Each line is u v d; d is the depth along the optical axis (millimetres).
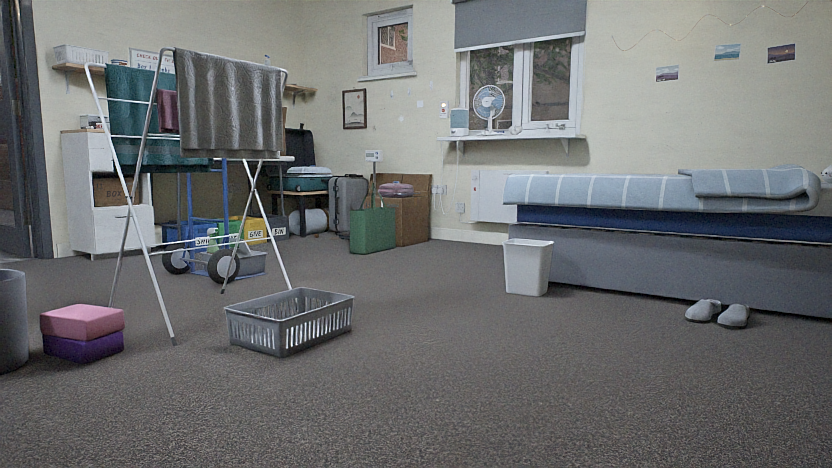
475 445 1261
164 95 1907
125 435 1301
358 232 3924
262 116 2195
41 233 3657
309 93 5538
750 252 2359
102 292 2747
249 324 1881
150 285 2910
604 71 3837
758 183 2263
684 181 2475
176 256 3157
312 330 1933
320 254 3940
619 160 3843
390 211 4152
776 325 2226
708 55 3458
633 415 1417
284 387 1585
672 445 1265
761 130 3337
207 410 1435
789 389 1587
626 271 2673
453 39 4509
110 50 3948
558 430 1335
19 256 3800
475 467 1170
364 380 1639
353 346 1946
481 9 4319
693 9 3479
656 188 2523
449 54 4546
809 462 1195
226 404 1471
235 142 2081
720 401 1503
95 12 3844
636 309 2465
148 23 4166
